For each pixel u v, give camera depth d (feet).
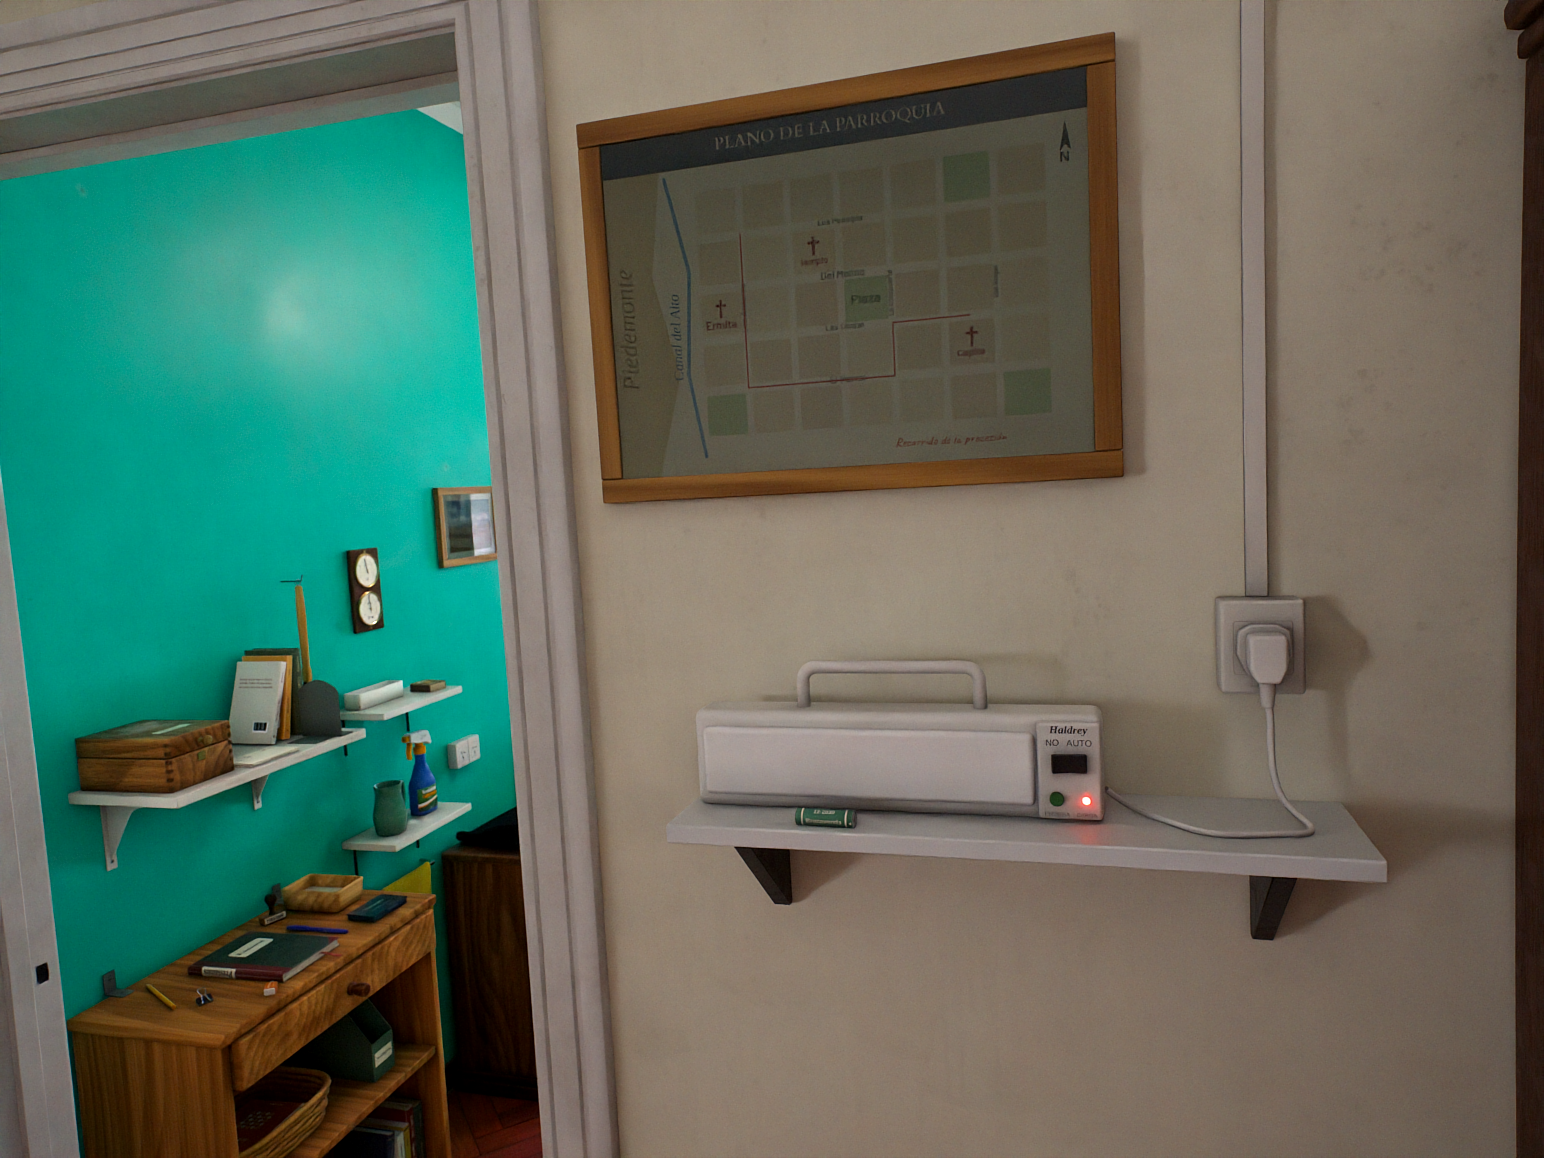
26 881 4.643
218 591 7.317
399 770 9.174
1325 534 2.645
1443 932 2.661
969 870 3.000
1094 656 2.838
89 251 6.452
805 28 2.892
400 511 9.281
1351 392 2.596
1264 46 2.551
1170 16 2.628
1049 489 2.828
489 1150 8.834
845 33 2.862
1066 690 2.869
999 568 2.888
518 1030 9.564
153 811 6.774
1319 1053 2.777
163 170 6.989
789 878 3.142
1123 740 2.839
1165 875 2.844
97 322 6.487
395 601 9.180
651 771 3.263
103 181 6.561
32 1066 4.616
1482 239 2.486
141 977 6.667
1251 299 2.611
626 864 3.323
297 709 7.403
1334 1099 2.778
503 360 3.236
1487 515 2.540
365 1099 7.126
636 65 3.043
